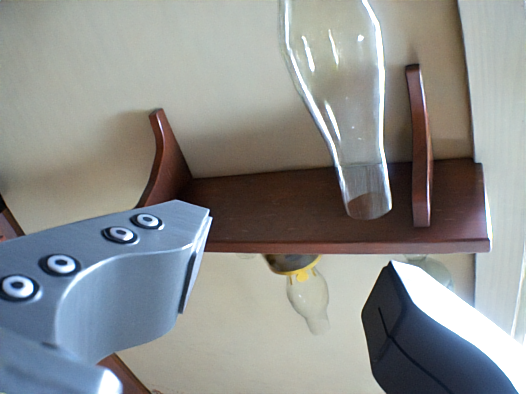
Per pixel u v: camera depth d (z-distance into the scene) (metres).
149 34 0.607
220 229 0.583
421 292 0.084
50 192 0.974
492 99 0.467
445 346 0.072
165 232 0.076
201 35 0.580
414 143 0.491
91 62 0.678
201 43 0.588
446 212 0.464
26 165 0.947
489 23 0.414
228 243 0.554
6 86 0.799
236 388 1.271
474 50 0.440
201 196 0.685
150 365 1.422
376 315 0.092
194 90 0.643
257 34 0.551
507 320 0.673
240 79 0.604
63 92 0.746
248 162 0.695
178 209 0.089
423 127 0.493
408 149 0.577
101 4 0.598
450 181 0.511
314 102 0.586
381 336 0.086
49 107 0.786
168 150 0.694
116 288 0.065
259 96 0.611
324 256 0.765
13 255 0.053
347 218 0.516
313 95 0.580
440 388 0.072
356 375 0.981
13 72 0.764
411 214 0.482
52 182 0.944
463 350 0.069
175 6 0.564
